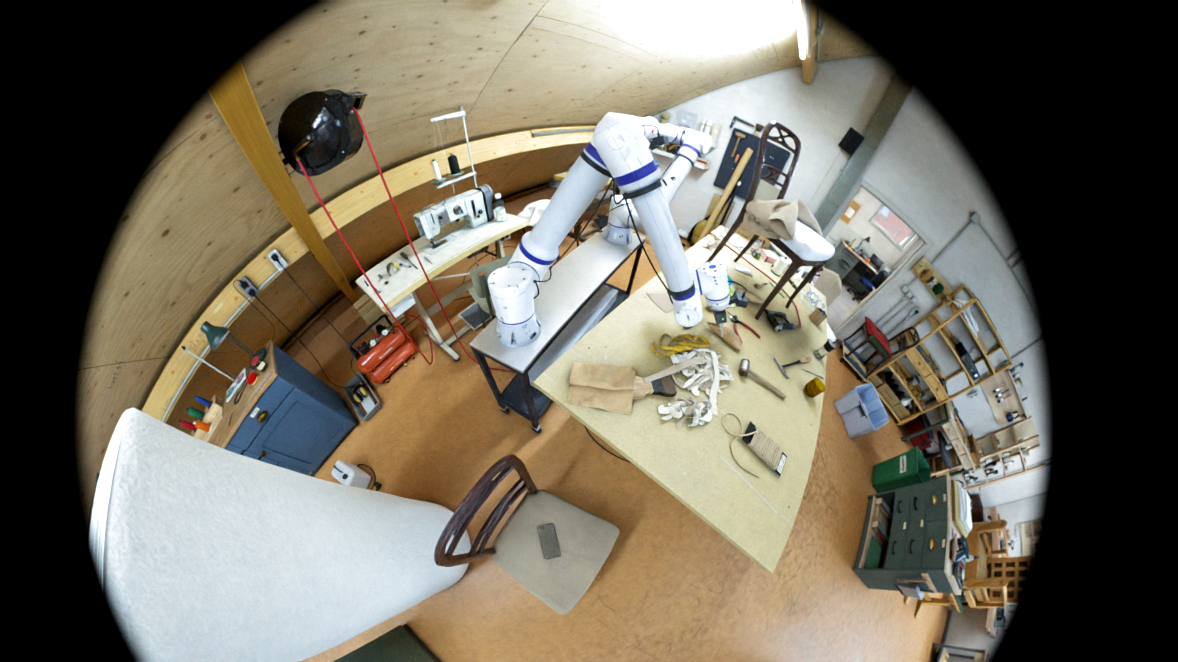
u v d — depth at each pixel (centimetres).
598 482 151.6
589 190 54.8
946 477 60.8
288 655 21.0
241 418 73.7
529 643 113.1
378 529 61.7
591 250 130.0
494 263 113.3
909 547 73.1
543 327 103.7
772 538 63.9
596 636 115.4
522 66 55.2
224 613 11.5
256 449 89.2
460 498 145.8
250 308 93.0
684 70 73.3
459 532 65.5
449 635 112.0
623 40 43.6
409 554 71.7
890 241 180.2
